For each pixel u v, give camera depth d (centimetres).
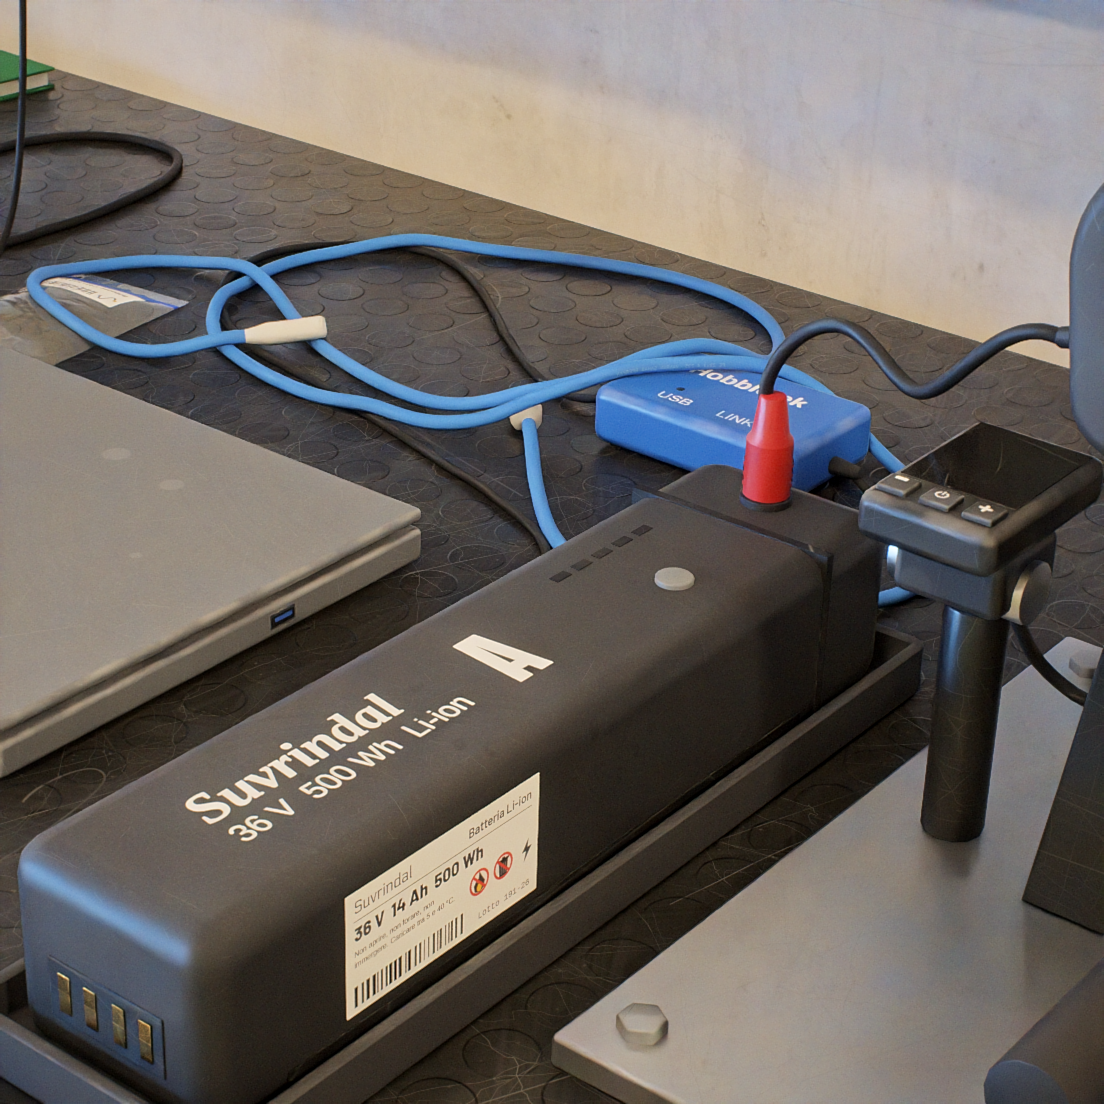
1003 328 131.2
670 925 83.9
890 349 128.5
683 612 86.9
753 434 93.3
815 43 132.3
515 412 116.7
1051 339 80.2
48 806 89.1
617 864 83.1
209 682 97.1
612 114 142.4
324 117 156.6
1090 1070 67.6
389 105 152.9
